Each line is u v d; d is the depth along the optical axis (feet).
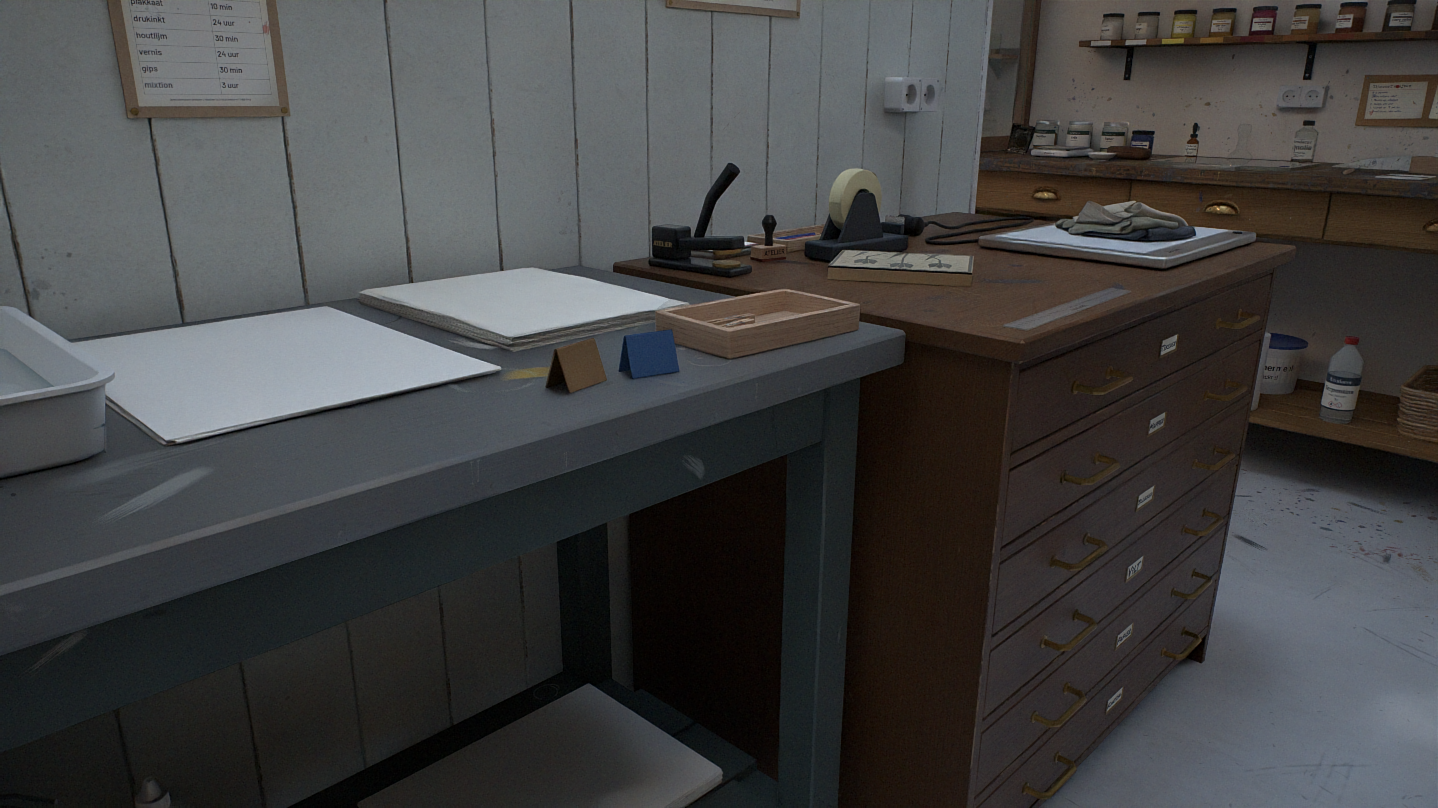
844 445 3.716
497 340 3.350
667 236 4.831
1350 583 7.677
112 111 3.377
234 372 2.965
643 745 4.558
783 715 4.135
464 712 5.075
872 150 6.498
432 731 4.954
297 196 3.887
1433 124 9.612
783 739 4.169
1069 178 10.254
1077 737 5.096
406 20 4.045
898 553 4.205
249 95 3.665
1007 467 3.788
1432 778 5.495
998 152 11.586
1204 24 10.854
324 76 3.859
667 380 2.989
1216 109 10.956
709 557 5.092
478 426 2.569
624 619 5.786
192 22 3.478
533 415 2.659
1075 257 5.173
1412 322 10.116
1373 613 7.236
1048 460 4.058
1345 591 7.552
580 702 4.874
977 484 3.851
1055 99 12.196
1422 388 9.617
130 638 2.030
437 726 4.970
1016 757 4.541
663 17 4.999
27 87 3.194
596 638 5.185
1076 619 4.675
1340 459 10.283
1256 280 5.566
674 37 5.080
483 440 2.468
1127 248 5.118
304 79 3.807
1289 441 10.803
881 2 6.223
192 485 2.176
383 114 4.063
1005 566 3.986
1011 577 4.052
